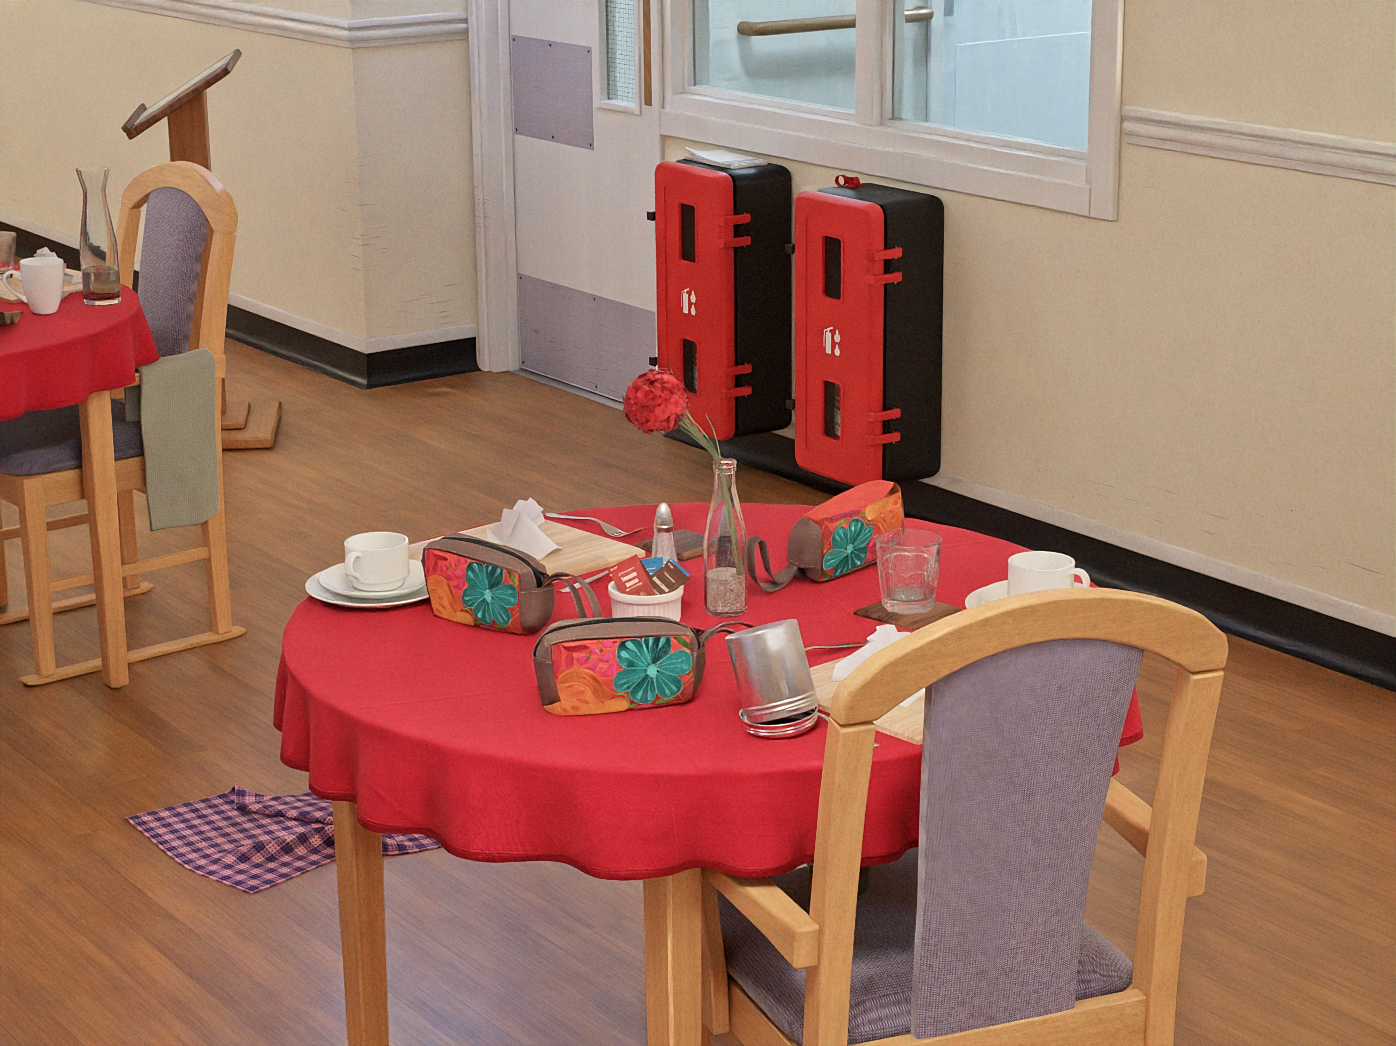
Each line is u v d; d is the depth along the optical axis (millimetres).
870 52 6338
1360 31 5099
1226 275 5497
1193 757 2893
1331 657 5427
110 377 5122
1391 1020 3929
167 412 5395
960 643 2697
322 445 7226
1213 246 5513
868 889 3212
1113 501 5894
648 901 2986
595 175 7535
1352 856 4503
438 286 7949
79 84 9289
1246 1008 3971
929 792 2791
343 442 7254
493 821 2937
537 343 7952
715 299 6627
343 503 6671
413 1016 3979
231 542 6357
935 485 6385
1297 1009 3966
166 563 5545
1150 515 5805
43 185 9727
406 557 3461
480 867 4503
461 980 4093
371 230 7776
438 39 7752
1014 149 5999
